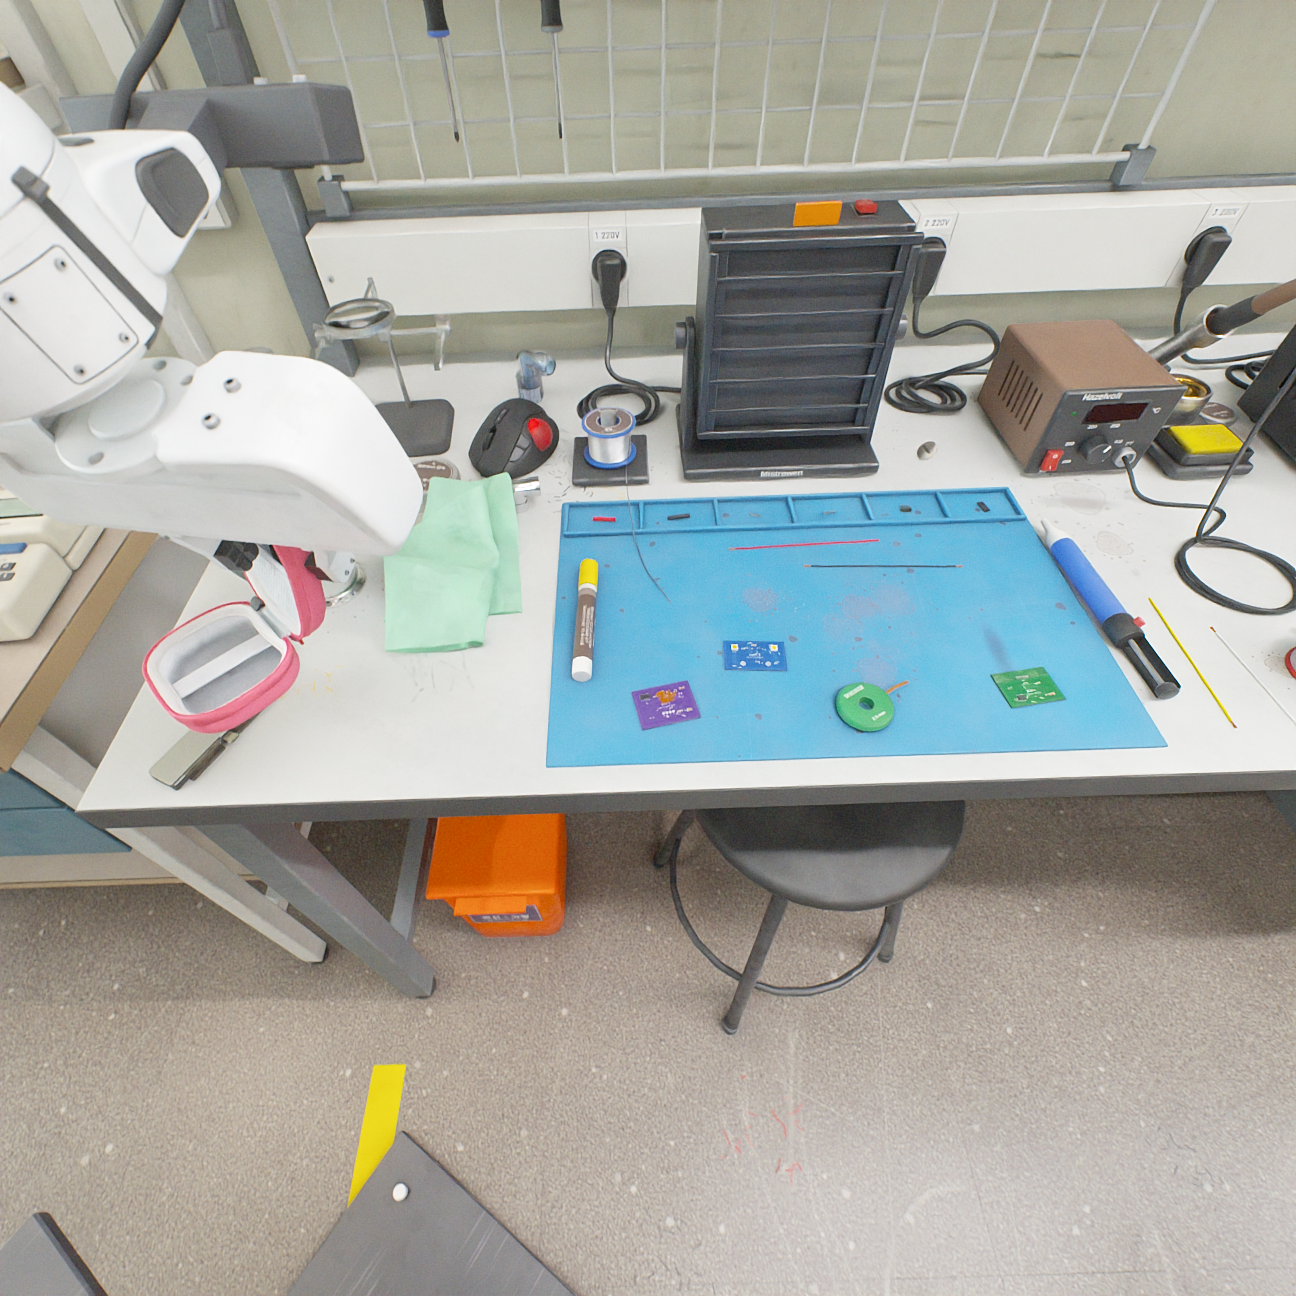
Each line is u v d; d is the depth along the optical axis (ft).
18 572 1.946
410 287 2.431
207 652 1.319
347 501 0.841
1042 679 1.689
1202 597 1.871
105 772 1.608
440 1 1.842
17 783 2.019
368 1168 3.102
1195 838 3.991
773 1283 2.822
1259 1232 2.883
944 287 2.475
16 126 0.606
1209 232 2.339
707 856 3.999
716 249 1.745
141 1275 2.891
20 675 1.891
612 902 3.842
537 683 1.742
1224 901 3.757
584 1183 3.047
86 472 0.835
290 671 1.219
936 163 2.272
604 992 3.546
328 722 1.682
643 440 2.357
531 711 1.687
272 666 1.270
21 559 1.981
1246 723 1.610
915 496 2.168
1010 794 1.589
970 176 2.453
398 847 4.087
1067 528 2.066
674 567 1.988
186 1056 3.410
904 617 1.840
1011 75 2.231
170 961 3.703
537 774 1.573
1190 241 2.370
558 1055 3.369
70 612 2.043
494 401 2.620
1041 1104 3.188
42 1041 3.471
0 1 1.945
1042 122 2.332
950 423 2.442
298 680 1.769
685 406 2.170
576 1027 3.445
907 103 2.154
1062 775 1.537
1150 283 2.480
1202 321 2.121
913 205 2.340
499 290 2.447
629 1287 2.826
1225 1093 3.197
